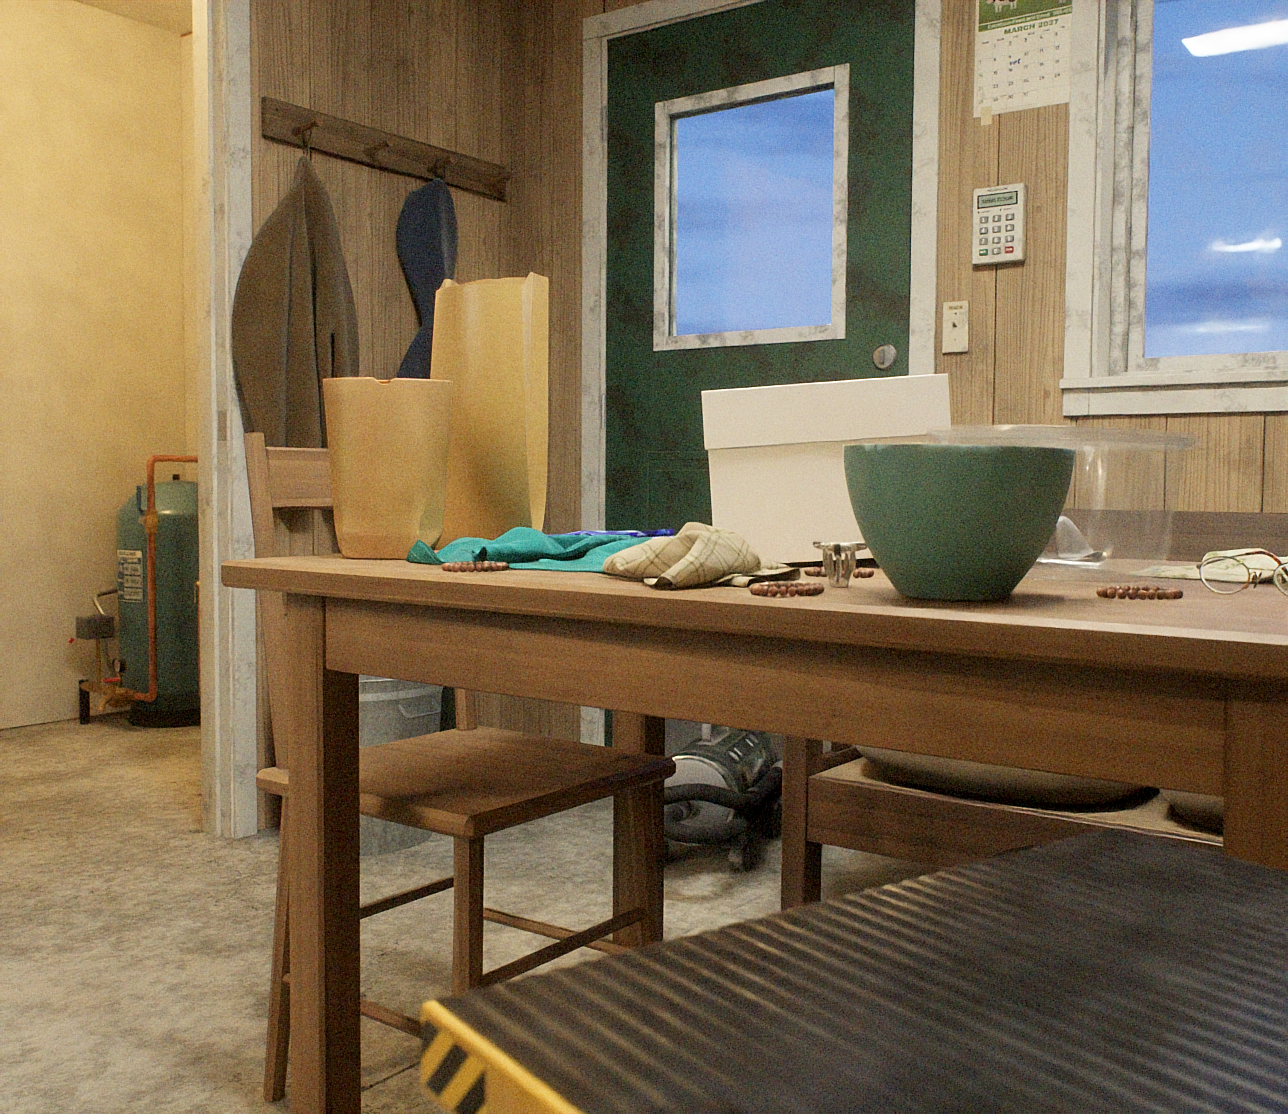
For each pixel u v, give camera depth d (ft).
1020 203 9.209
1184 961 1.817
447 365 5.247
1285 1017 1.633
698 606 3.425
